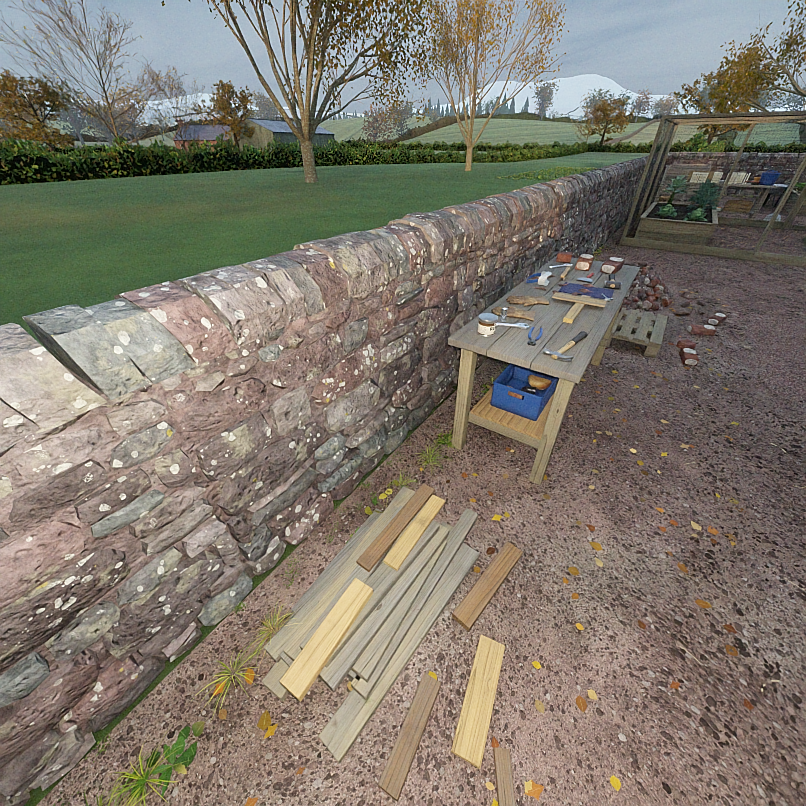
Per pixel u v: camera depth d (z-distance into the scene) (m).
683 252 6.488
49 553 0.953
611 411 2.707
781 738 1.226
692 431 2.511
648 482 2.144
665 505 2.009
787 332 3.797
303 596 1.574
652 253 6.474
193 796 1.122
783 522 1.917
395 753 1.166
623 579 1.671
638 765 1.174
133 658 1.281
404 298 1.943
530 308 2.176
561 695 1.323
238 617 1.543
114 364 0.935
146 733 1.241
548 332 1.894
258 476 1.460
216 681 1.334
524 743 1.218
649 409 2.725
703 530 1.880
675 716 1.274
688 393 2.895
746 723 1.254
